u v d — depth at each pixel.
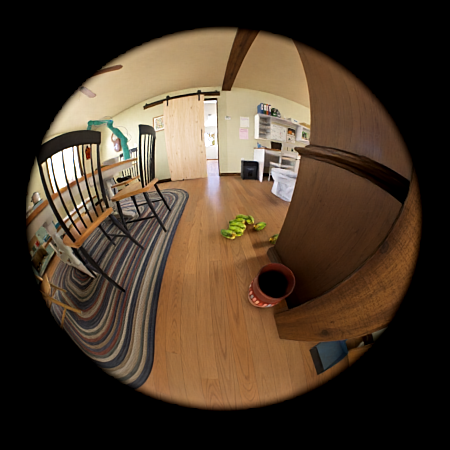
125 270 0.567
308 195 0.349
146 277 0.558
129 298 0.405
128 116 1.201
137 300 0.410
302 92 0.808
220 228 0.992
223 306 0.458
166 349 0.211
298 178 0.390
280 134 2.001
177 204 1.401
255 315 0.402
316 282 0.285
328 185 0.243
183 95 1.217
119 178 1.188
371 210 0.102
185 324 0.358
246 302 0.471
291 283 0.321
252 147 2.231
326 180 0.247
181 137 1.868
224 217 1.134
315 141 0.237
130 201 1.652
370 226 0.106
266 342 0.263
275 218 1.101
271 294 0.470
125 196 0.648
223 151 2.255
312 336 0.116
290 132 1.945
